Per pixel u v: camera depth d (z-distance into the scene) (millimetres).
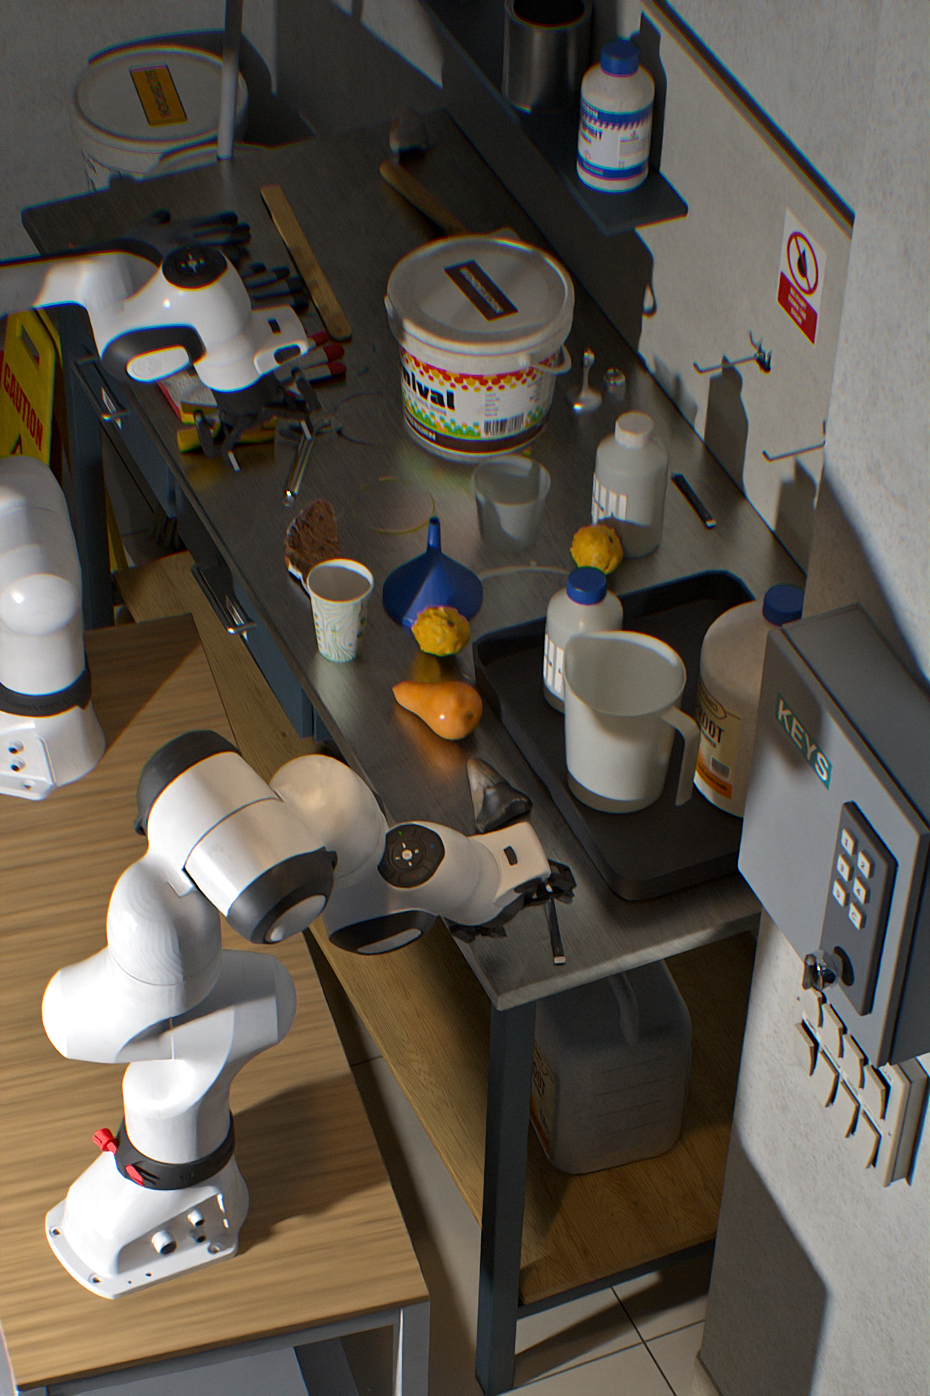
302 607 4088
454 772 3916
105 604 5119
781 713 3214
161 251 4506
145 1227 3546
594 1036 4216
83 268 3718
